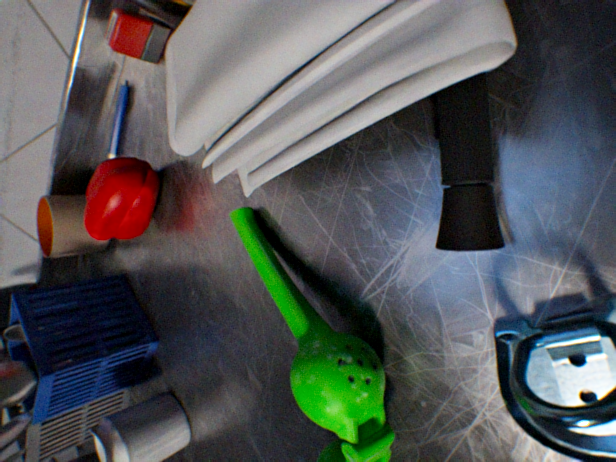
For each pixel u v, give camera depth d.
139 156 0.405
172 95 0.256
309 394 0.200
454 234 0.173
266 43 0.156
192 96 0.228
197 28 0.219
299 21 0.138
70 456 0.952
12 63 0.352
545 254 0.177
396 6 0.112
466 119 0.168
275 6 0.155
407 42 0.115
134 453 0.333
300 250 0.274
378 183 0.232
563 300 0.173
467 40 0.096
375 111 0.148
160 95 0.371
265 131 0.198
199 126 0.225
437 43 0.103
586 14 0.155
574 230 0.168
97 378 0.374
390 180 0.227
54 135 0.431
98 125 0.447
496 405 0.196
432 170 0.210
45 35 0.357
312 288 0.270
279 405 0.302
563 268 0.172
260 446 0.323
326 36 0.135
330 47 0.144
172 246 0.375
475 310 0.201
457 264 0.206
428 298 0.218
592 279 0.164
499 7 0.093
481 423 0.202
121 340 0.381
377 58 0.127
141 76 0.394
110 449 0.321
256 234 0.277
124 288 0.434
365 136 0.234
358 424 0.206
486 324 0.198
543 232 0.177
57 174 0.445
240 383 0.329
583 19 0.156
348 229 0.248
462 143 0.169
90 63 0.391
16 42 0.343
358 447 0.196
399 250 0.227
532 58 0.171
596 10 0.153
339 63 0.143
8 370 0.282
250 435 0.329
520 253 0.185
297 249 0.275
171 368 0.402
